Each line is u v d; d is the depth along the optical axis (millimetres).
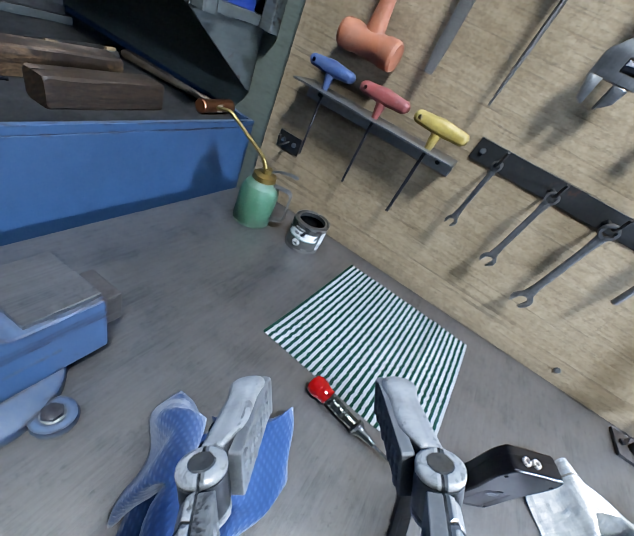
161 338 429
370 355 553
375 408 115
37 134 431
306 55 631
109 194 581
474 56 513
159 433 311
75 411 322
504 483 362
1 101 451
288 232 698
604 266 559
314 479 374
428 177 628
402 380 112
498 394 609
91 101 520
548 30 462
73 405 325
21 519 265
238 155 807
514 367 694
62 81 471
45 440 307
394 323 643
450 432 500
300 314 560
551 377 694
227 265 581
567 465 495
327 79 585
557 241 575
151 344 417
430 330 669
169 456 267
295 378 463
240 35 628
